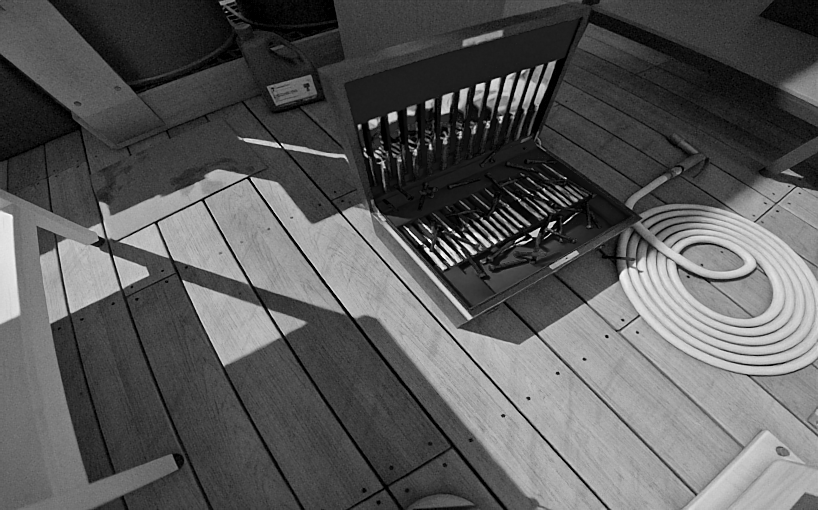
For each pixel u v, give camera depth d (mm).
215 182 828
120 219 781
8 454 326
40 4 556
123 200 814
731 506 418
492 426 522
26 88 819
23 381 370
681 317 587
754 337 556
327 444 518
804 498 361
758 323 565
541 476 479
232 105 1012
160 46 787
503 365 574
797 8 753
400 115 469
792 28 787
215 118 982
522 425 520
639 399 529
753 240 666
